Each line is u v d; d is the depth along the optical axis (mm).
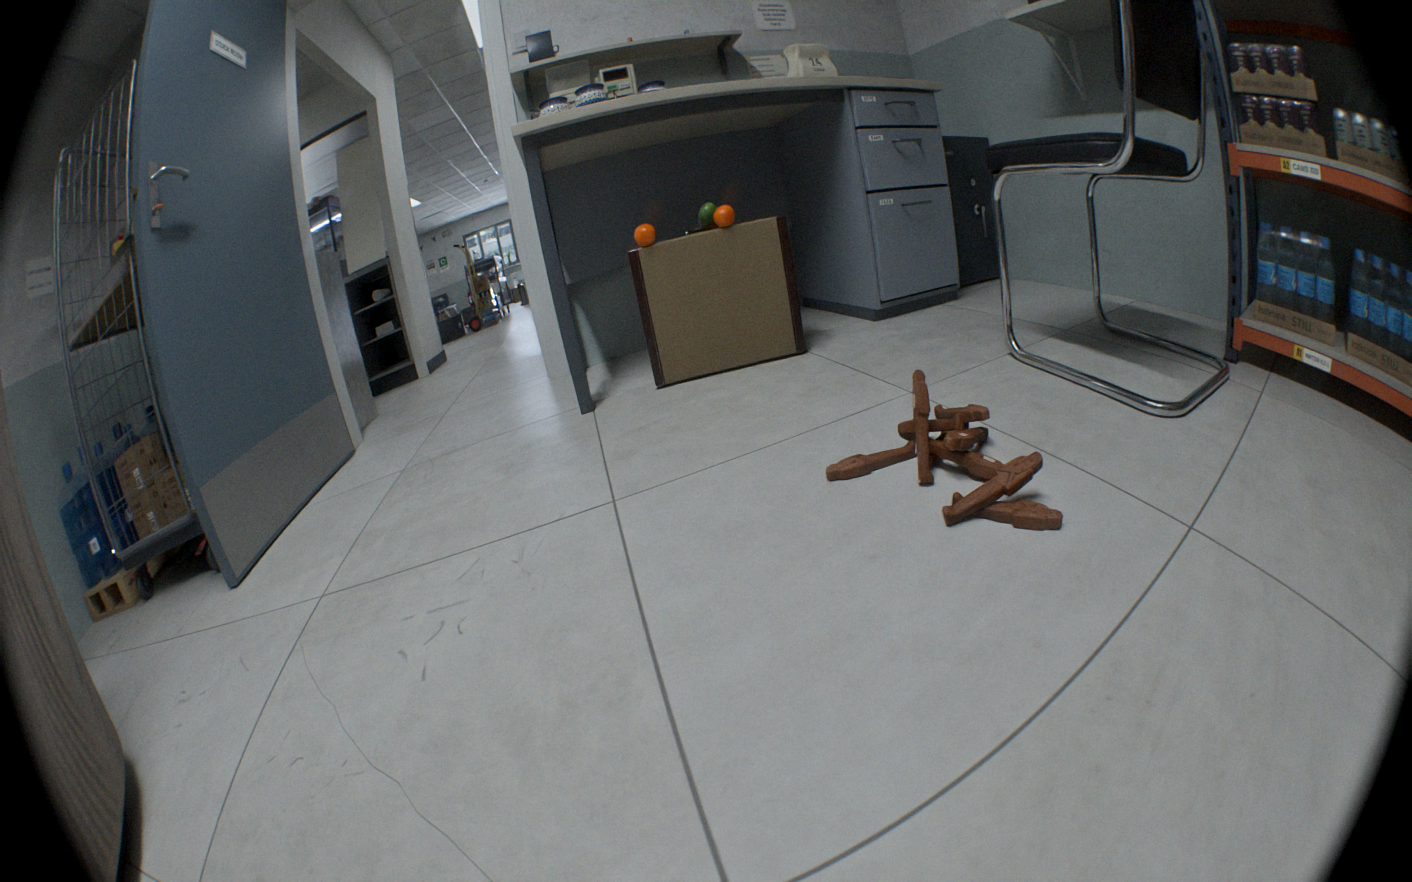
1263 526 301
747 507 737
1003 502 546
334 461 1508
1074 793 227
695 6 1659
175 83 486
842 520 647
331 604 686
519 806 342
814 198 1735
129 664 449
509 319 6454
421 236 12108
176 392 655
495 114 1570
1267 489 337
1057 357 964
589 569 675
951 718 339
